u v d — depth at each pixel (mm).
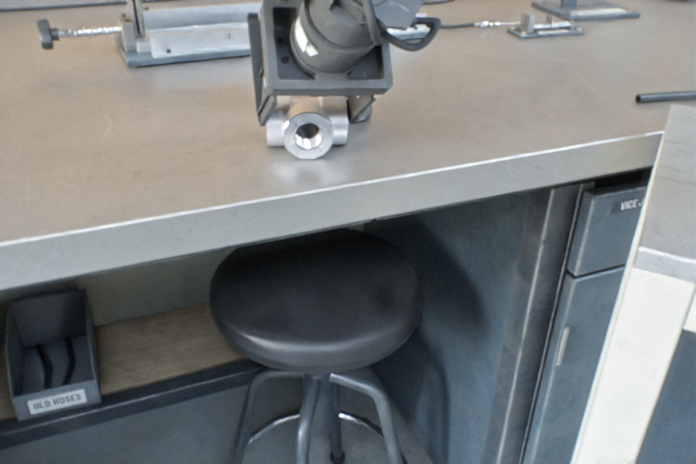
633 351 467
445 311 1145
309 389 1027
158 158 612
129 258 528
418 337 1269
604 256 814
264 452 1453
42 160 603
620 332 465
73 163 599
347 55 479
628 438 502
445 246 1103
